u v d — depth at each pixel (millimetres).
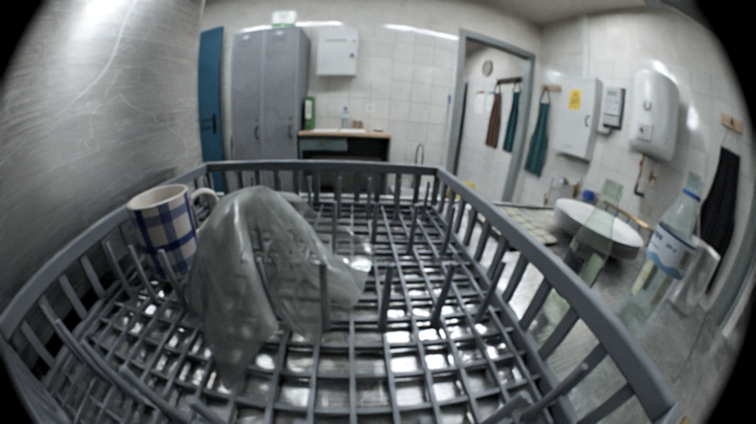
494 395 142
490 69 2902
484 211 273
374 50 1874
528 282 280
